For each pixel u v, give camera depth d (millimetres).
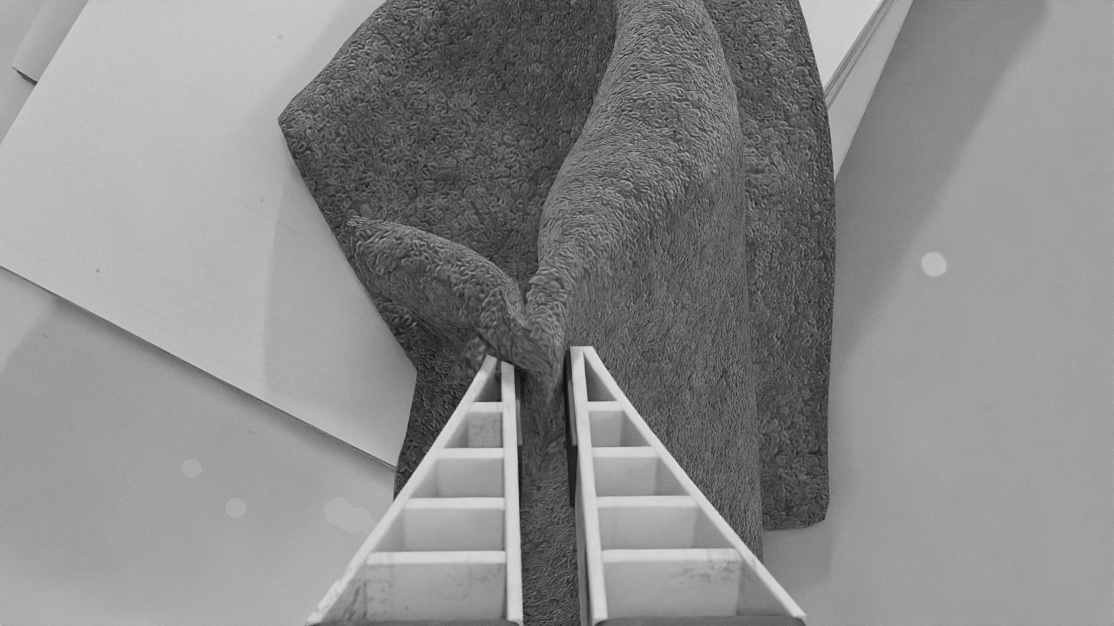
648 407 355
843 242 452
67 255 418
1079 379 447
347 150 414
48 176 421
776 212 427
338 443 429
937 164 460
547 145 412
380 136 416
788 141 430
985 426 441
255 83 428
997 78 468
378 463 428
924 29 471
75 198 421
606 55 401
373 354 415
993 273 453
